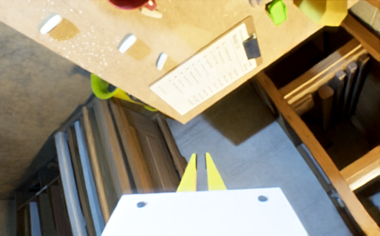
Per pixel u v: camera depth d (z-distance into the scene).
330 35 1.247
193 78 0.693
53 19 0.391
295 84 0.996
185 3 0.492
